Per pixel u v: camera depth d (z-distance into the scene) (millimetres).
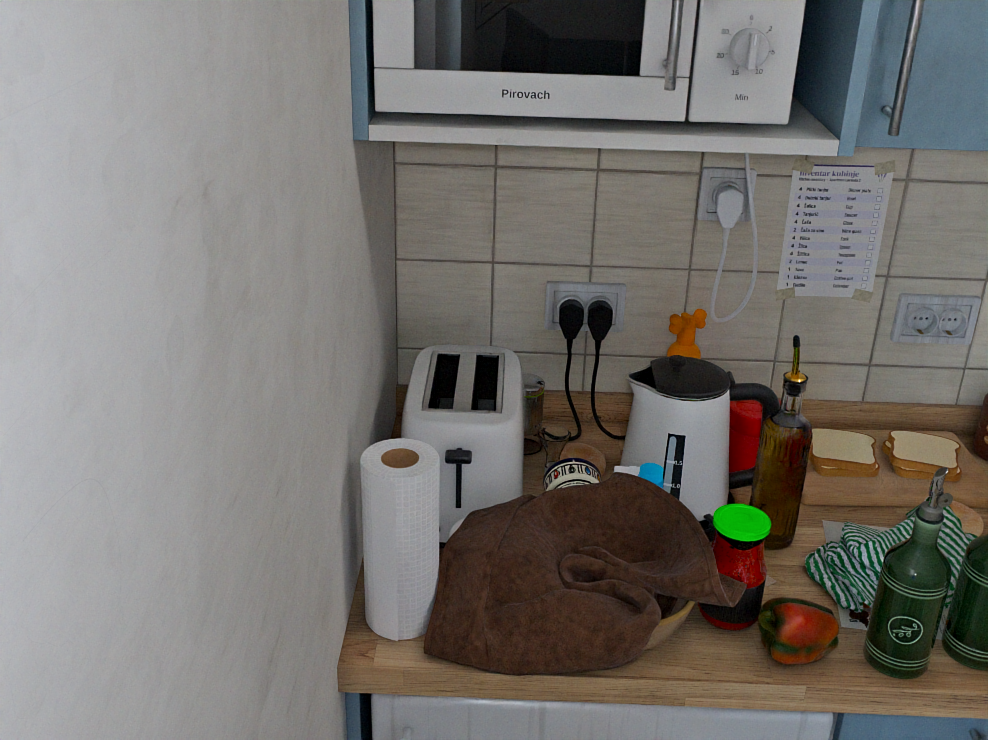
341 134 1124
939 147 1245
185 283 609
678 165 1589
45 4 418
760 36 1120
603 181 1603
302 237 938
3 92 387
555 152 1586
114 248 499
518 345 1725
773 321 1694
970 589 1220
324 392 1078
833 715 1318
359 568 1388
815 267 1651
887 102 1225
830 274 1656
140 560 550
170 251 580
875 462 1583
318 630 1094
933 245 1631
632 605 1252
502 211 1628
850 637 1295
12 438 403
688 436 1406
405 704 1264
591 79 1166
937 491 1154
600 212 1624
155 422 566
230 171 696
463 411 1385
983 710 1225
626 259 1656
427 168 1602
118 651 523
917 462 1587
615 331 1698
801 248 1639
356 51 1159
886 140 1244
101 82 476
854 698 1223
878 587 1223
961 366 1718
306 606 1022
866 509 1549
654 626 1187
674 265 1658
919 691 1216
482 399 1568
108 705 513
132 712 547
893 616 1204
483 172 1602
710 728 1265
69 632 463
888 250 1637
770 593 1368
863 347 1709
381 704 1265
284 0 834
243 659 779
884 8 1180
